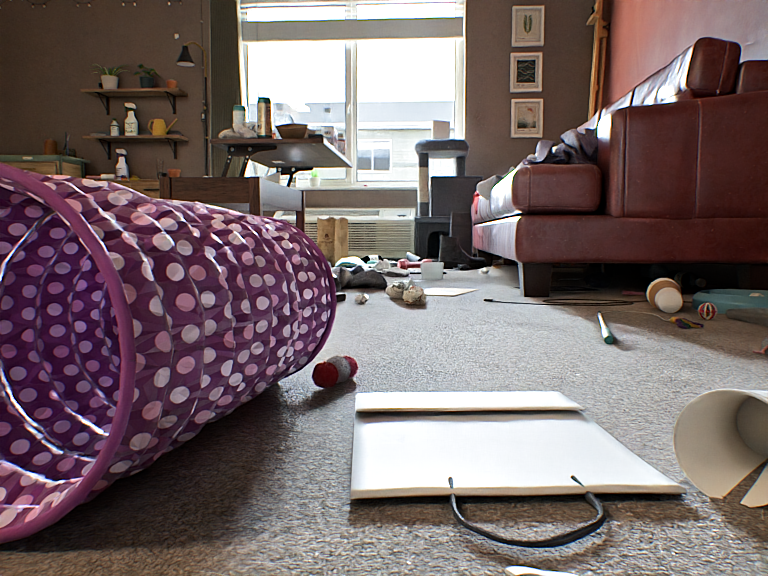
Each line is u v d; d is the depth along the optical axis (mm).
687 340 1272
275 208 3528
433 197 4670
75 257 677
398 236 4834
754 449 613
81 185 480
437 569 401
